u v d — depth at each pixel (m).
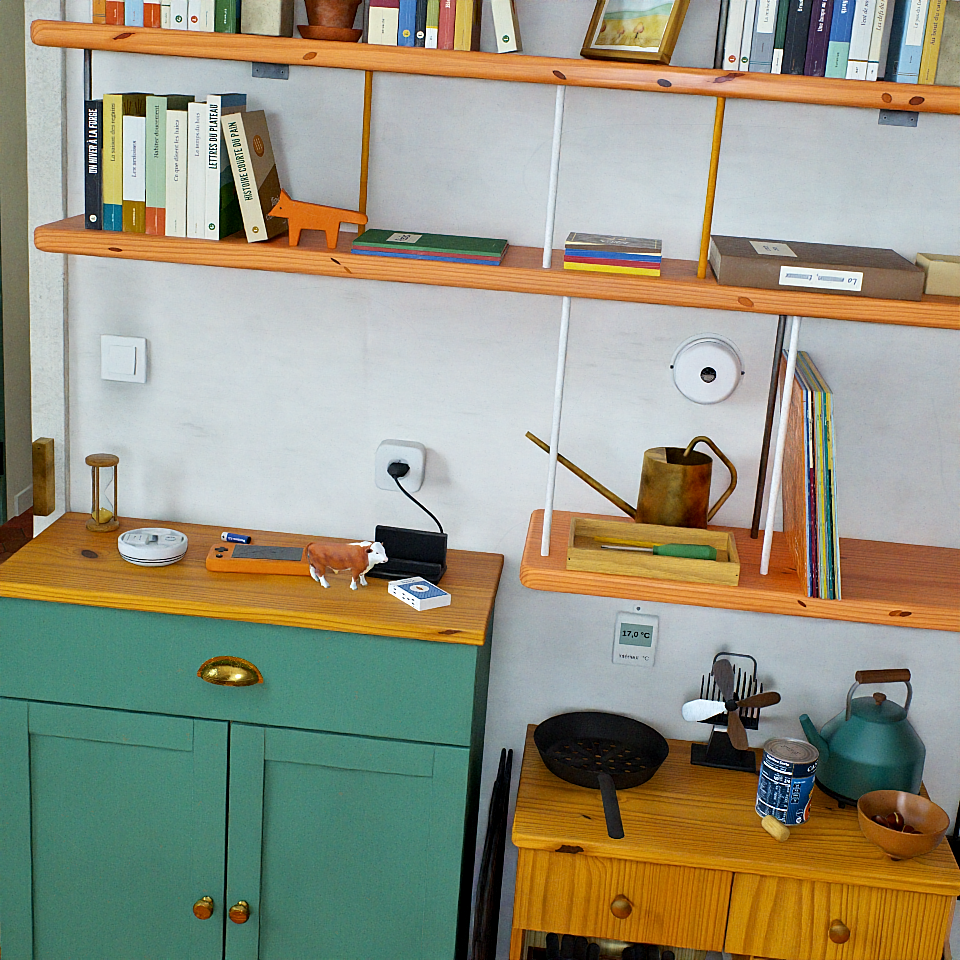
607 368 2.427
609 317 2.404
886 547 2.423
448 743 2.245
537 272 2.127
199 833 2.330
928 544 2.458
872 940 2.242
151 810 2.336
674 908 2.259
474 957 2.174
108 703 2.282
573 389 2.443
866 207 2.317
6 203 5.000
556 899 2.274
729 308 2.115
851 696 2.389
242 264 2.163
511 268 2.132
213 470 2.542
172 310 2.470
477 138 2.344
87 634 2.252
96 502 2.460
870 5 2.015
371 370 2.466
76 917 2.405
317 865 2.335
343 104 2.350
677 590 2.185
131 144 2.165
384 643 2.210
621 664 2.553
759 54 2.047
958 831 2.557
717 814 2.339
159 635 2.241
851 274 2.082
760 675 2.551
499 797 2.587
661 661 2.561
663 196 2.342
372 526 2.543
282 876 2.347
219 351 2.482
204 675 2.233
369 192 2.384
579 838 2.237
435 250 2.140
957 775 2.568
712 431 2.440
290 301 2.447
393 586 2.283
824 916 2.238
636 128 2.317
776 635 2.528
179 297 2.463
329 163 2.378
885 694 2.539
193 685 2.259
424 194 2.377
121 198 2.189
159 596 2.212
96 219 2.197
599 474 2.479
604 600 2.540
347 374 2.472
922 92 2.006
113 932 2.406
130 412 2.528
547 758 2.409
